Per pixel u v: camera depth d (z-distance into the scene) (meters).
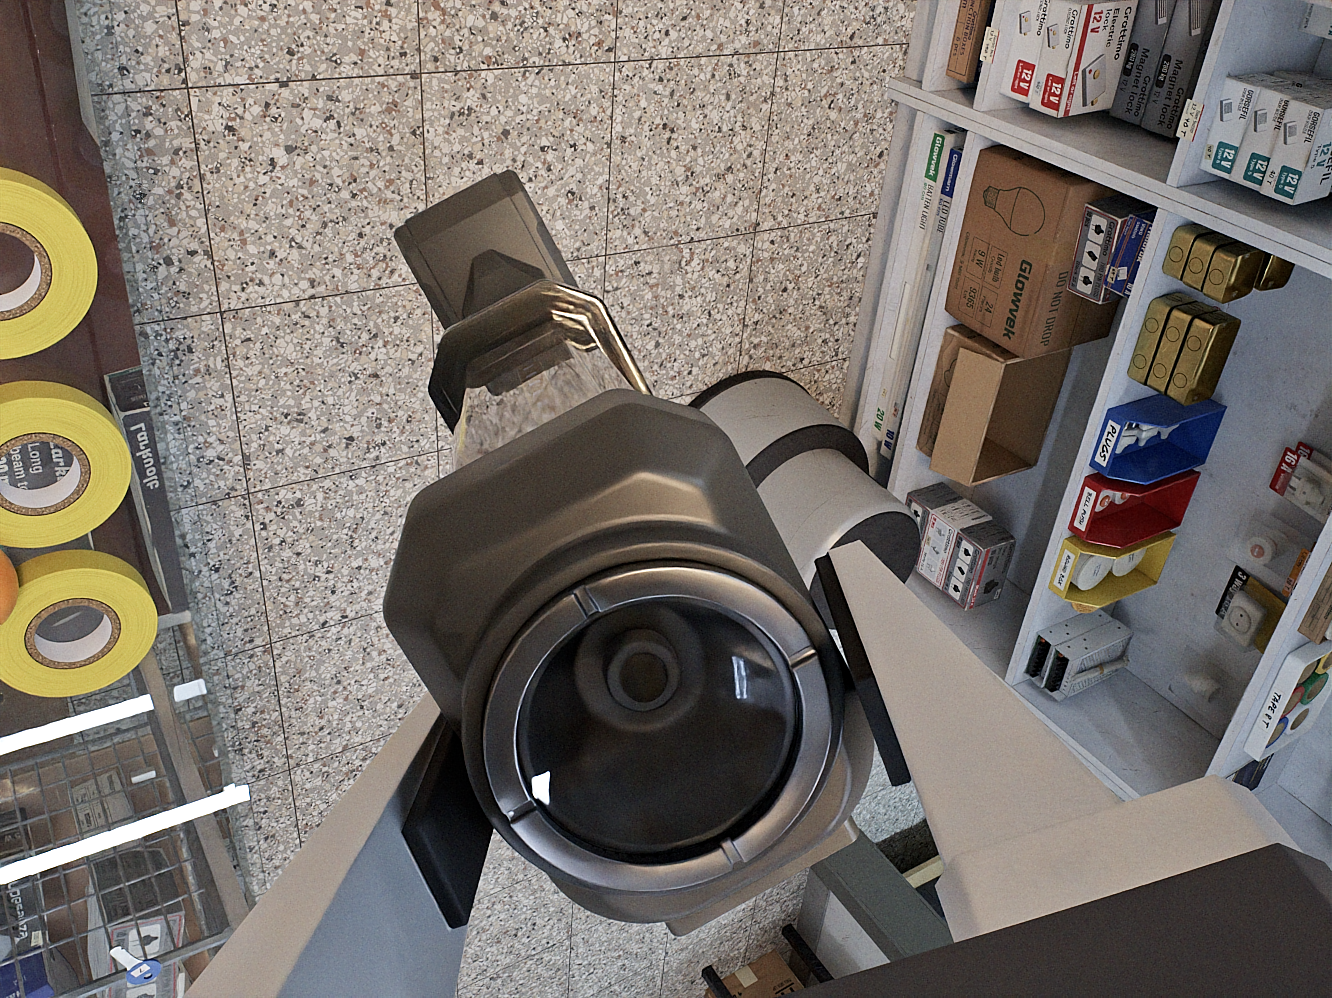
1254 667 1.927
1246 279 1.626
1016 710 0.082
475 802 0.125
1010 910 0.057
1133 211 1.756
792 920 3.460
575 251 1.826
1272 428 1.798
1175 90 1.724
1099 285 1.808
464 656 0.112
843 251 2.144
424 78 1.558
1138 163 1.666
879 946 3.124
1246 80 1.505
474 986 2.734
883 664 0.098
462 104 1.605
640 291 1.936
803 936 3.472
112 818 1.195
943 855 0.068
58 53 1.314
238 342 1.608
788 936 3.430
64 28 1.305
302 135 1.511
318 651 1.964
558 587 0.106
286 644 1.920
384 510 1.886
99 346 1.510
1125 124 1.849
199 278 1.534
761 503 0.120
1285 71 1.573
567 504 0.110
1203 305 1.675
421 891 0.109
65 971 1.321
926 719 0.086
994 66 1.806
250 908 0.941
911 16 1.948
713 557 0.108
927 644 0.099
